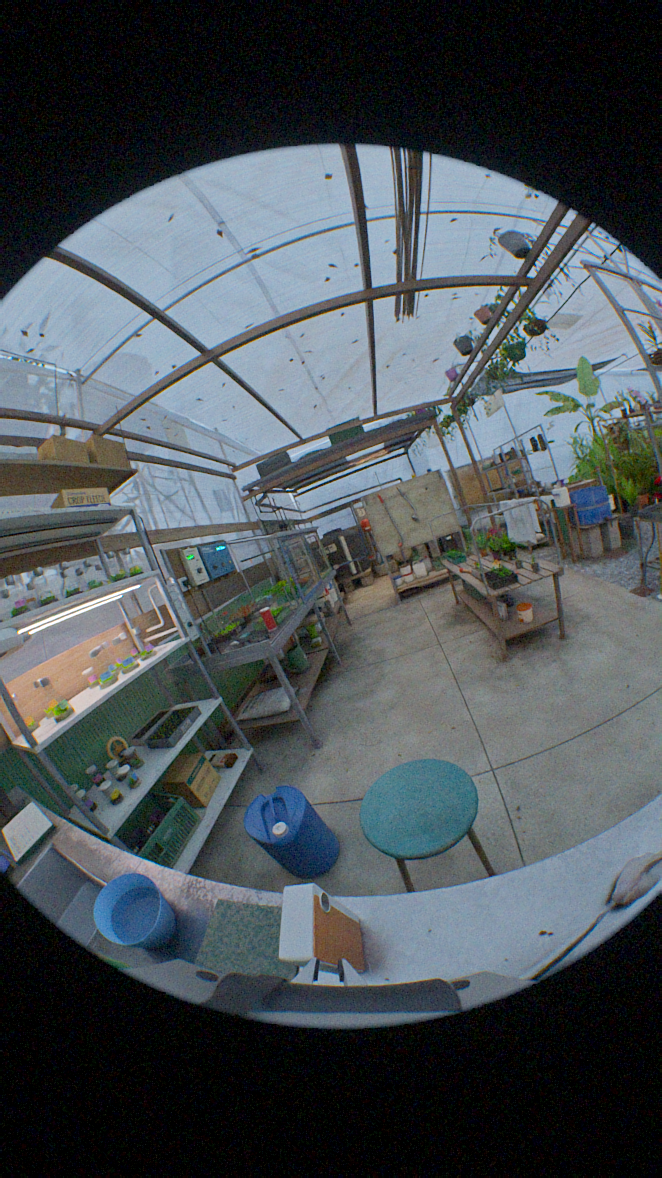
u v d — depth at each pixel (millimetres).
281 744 1914
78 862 257
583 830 592
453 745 1364
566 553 3236
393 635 3100
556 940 72
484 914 148
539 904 128
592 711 1081
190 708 1437
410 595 4205
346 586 6006
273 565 4199
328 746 1739
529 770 996
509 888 165
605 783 707
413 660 2425
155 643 1748
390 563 6317
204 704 1548
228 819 1298
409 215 578
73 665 1112
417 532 3810
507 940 104
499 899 158
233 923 191
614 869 109
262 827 843
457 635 2528
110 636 1412
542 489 3560
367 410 4974
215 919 195
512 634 1850
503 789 974
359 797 1254
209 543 2050
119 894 191
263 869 934
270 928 185
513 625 1955
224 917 200
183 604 1541
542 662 1648
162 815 1016
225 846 1099
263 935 174
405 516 3780
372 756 1520
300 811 891
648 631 1279
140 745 1224
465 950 112
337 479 6552
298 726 2076
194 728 1292
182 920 188
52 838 305
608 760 790
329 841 933
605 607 1794
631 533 2615
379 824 555
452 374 2682
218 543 2083
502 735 1272
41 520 821
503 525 4613
